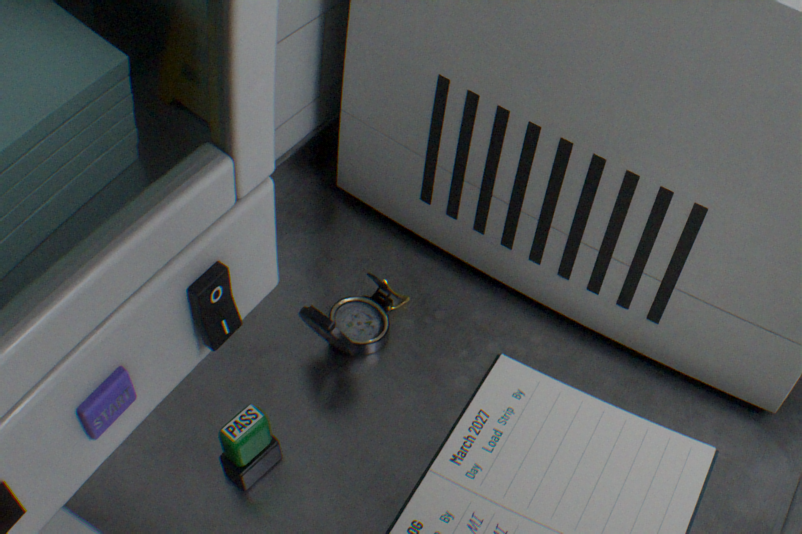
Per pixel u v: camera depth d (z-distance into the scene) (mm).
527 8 677
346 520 556
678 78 661
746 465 735
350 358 691
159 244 217
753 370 765
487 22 695
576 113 704
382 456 621
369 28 739
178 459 529
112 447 209
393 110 769
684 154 688
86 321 187
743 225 699
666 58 657
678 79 662
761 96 646
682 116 674
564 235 764
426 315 765
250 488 541
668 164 696
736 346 758
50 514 174
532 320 806
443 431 666
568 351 789
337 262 776
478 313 790
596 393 757
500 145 743
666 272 745
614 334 799
